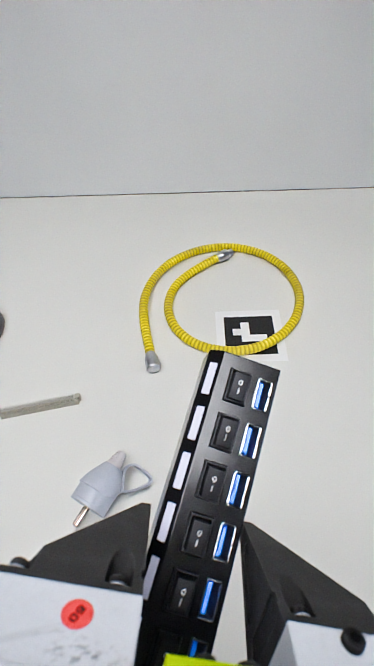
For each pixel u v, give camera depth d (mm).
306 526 388
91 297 596
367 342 525
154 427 460
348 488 409
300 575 140
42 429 463
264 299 580
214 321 557
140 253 655
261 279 606
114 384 498
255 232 679
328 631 111
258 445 172
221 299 583
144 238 679
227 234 678
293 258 634
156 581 153
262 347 514
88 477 387
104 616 101
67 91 634
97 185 753
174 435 453
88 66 608
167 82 623
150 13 559
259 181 745
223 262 634
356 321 548
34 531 394
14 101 645
